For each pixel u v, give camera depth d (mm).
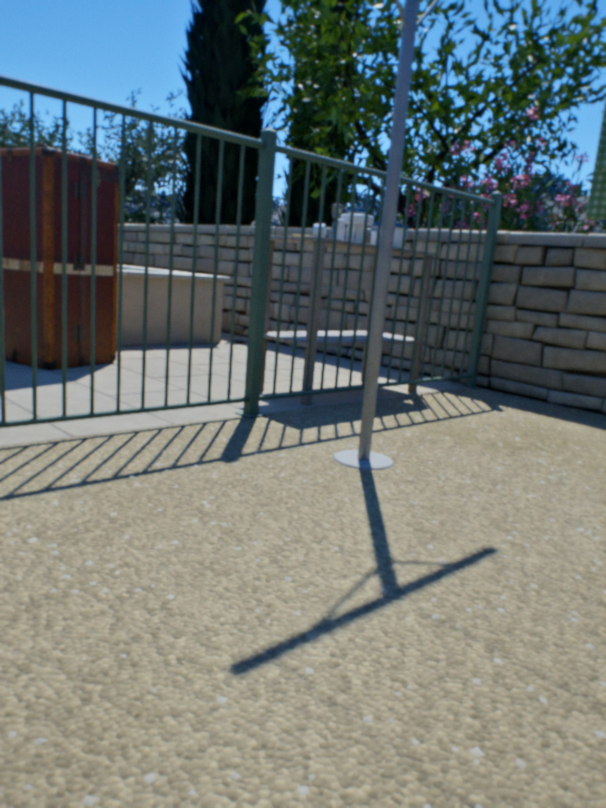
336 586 1320
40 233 3207
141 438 2260
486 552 1548
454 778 835
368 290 4533
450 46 6021
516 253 3705
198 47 9664
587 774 860
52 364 3344
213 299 2477
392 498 1867
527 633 1201
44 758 811
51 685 948
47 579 1250
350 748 873
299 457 2193
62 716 887
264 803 772
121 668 1001
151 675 991
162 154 10235
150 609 1176
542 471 2268
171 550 1419
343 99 6271
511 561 1509
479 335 3839
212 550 1436
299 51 7472
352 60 7496
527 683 1049
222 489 1824
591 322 3420
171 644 1075
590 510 1905
